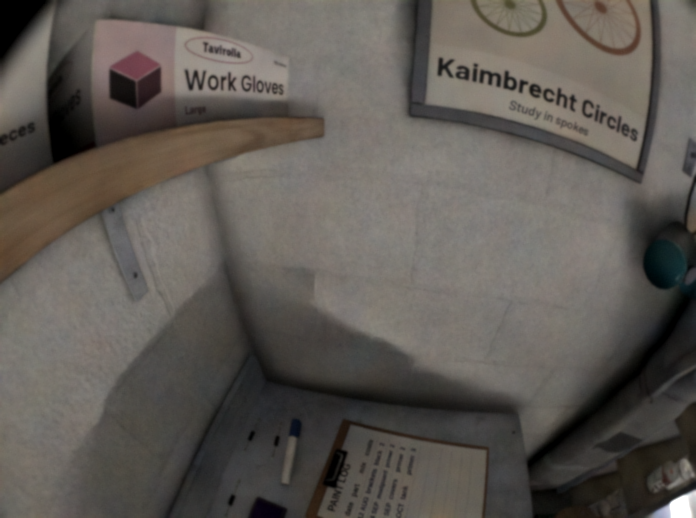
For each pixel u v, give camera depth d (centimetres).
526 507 35.4
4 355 6.1
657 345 37.9
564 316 38.1
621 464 67.1
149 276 24.9
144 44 5.2
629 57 12.3
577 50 14.8
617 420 40.4
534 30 15.0
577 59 15.6
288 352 53.1
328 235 36.2
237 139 11.6
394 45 20.2
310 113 26.3
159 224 25.1
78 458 12.3
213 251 37.4
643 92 14.4
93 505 11.9
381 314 43.3
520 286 36.4
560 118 21.0
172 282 29.2
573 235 30.0
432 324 43.1
